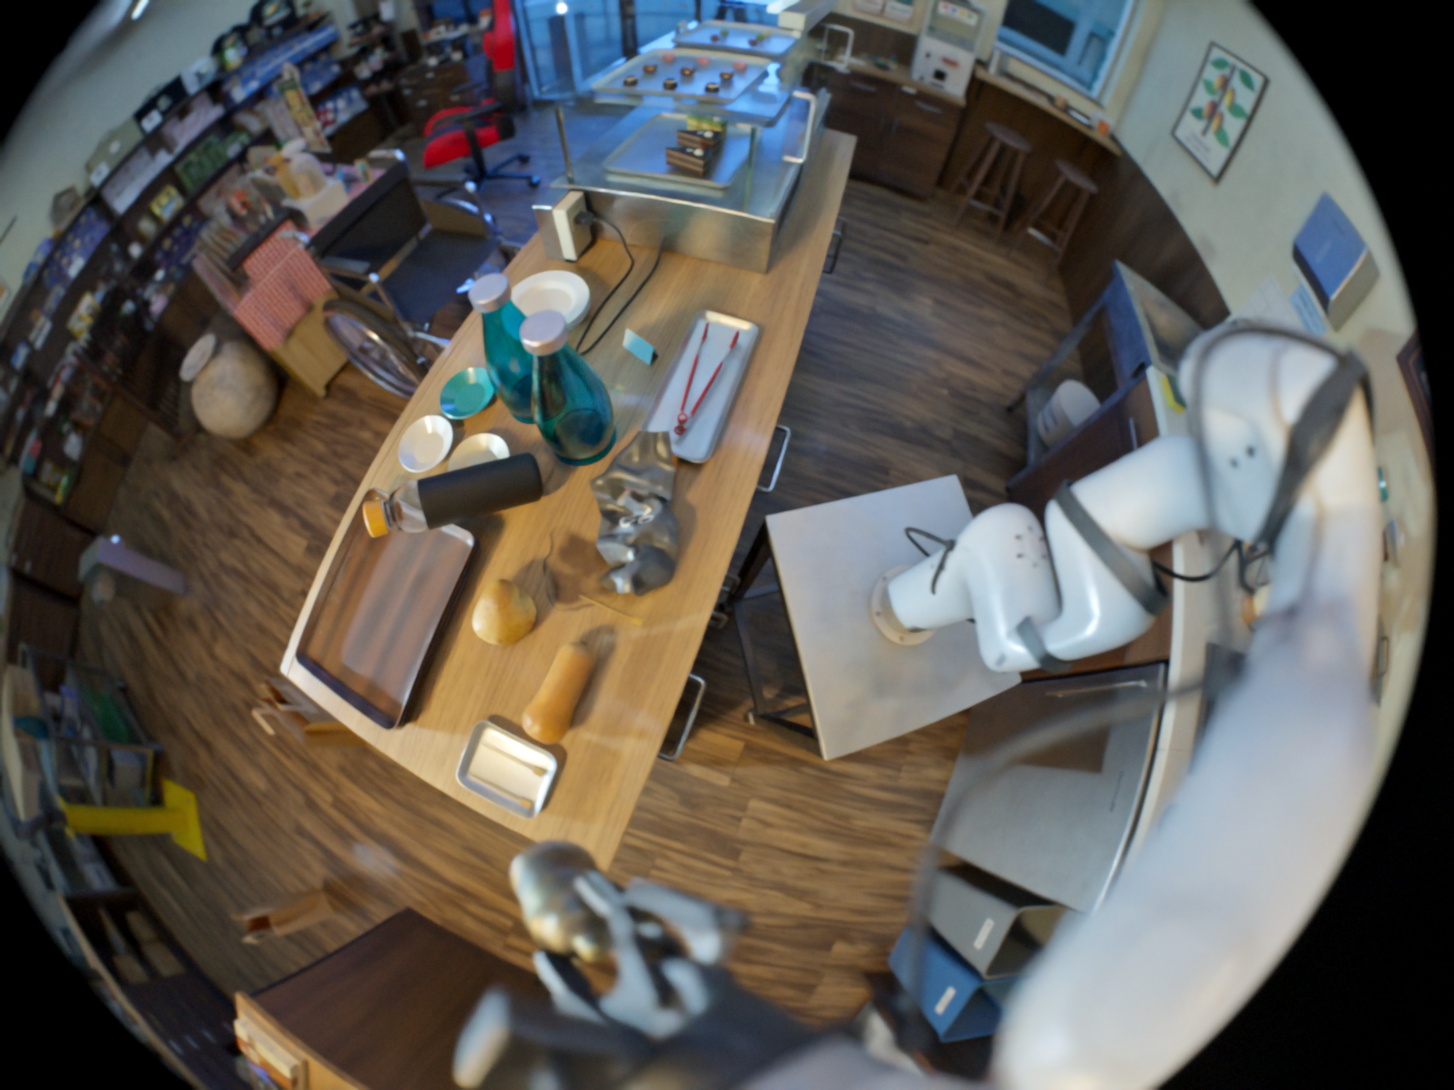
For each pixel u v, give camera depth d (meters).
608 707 0.560
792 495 1.630
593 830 0.499
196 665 1.360
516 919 1.090
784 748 1.320
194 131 1.301
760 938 1.066
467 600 0.612
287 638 1.438
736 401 0.721
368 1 1.638
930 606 0.523
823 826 1.215
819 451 1.693
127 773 0.854
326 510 1.641
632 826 1.235
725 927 0.144
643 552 0.598
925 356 1.864
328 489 1.677
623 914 0.172
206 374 1.392
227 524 1.624
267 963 0.796
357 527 0.623
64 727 0.679
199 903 0.839
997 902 0.741
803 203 0.927
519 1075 0.060
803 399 1.777
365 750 1.297
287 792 1.199
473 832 1.211
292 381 1.918
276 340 1.411
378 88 2.294
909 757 1.283
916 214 2.292
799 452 1.692
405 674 0.549
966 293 2.034
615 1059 0.072
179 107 0.999
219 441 1.809
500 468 0.597
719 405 0.716
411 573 0.602
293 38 1.531
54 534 1.129
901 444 1.701
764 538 0.762
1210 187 0.690
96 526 1.541
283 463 1.734
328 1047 0.279
